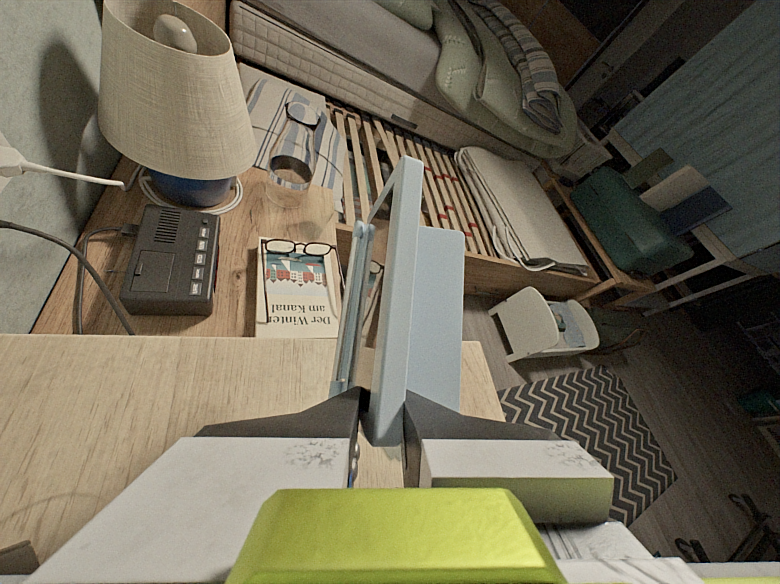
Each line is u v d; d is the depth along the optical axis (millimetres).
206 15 815
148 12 363
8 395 152
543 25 2781
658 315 2836
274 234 559
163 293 365
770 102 1472
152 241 392
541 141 1593
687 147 1744
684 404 2117
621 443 1533
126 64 318
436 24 1342
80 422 159
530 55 1399
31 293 332
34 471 143
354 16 1133
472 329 1447
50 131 333
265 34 1137
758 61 1517
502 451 60
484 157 1614
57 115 341
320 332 469
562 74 3217
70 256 386
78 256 256
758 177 1494
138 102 340
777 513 1937
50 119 331
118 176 472
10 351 160
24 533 133
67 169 370
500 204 1413
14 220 297
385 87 1378
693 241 3357
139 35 301
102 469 154
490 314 1563
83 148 397
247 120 439
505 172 1653
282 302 464
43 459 147
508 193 1470
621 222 1594
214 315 432
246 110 435
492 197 1449
